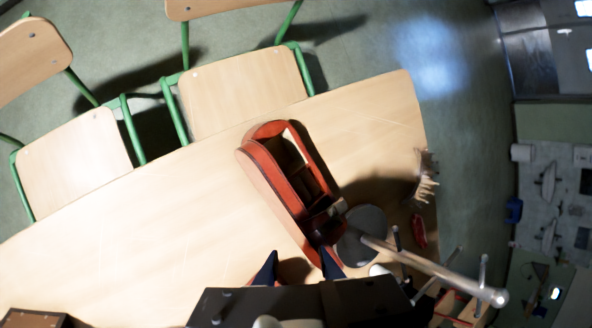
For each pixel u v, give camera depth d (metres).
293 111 0.454
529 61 2.294
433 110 1.728
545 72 2.136
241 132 0.416
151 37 0.895
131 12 0.832
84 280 0.307
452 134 1.880
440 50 1.746
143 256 0.358
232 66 0.664
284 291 0.132
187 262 0.393
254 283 0.164
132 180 0.344
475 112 2.075
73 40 0.726
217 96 0.656
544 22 1.819
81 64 0.766
